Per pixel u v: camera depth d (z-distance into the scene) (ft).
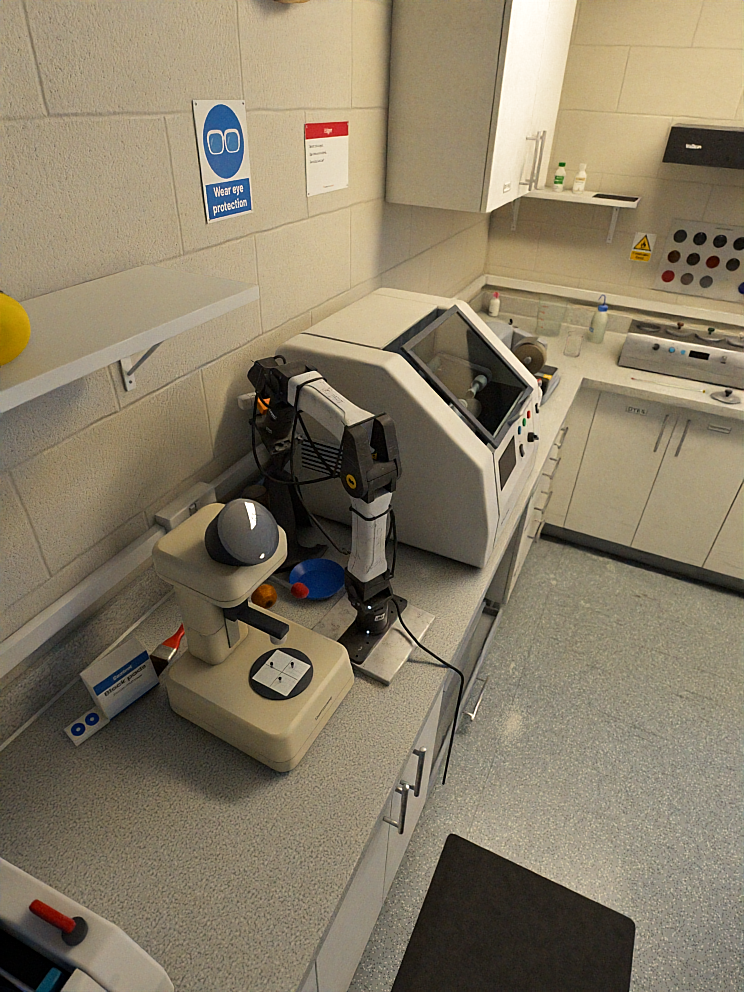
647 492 8.393
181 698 3.321
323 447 4.581
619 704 7.104
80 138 2.767
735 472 7.718
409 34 4.985
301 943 2.567
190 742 3.333
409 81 5.172
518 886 5.394
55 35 2.528
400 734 3.425
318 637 3.623
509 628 8.049
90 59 2.701
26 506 3.059
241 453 4.748
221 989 2.422
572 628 8.091
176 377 3.820
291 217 4.478
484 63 4.865
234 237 3.954
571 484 8.850
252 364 4.548
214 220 3.721
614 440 8.207
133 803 3.038
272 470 4.265
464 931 5.086
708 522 8.231
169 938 2.562
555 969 4.881
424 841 5.727
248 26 3.532
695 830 5.898
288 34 3.874
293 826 2.976
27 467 3.002
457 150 5.297
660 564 9.138
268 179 4.107
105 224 3.023
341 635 3.955
